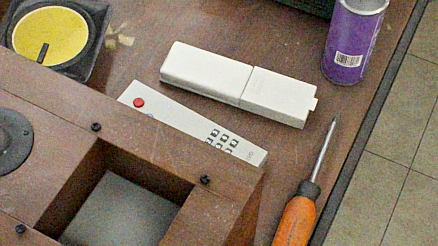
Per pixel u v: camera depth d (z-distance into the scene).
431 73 1.809
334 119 0.764
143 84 0.780
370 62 0.827
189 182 0.558
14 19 0.791
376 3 0.698
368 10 0.699
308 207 0.696
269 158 0.757
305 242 0.686
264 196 0.733
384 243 1.561
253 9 0.867
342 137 0.773
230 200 0.549
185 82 0.785
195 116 0.759
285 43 0.840
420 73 1.808
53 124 0.582
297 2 0.845
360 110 0.792
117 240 0.583
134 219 0.593
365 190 1.629
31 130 0.577
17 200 0.546
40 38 0.783
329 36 0.765
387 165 1.665
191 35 0.844
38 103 0.593
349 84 0.805
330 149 0.764
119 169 0.611
